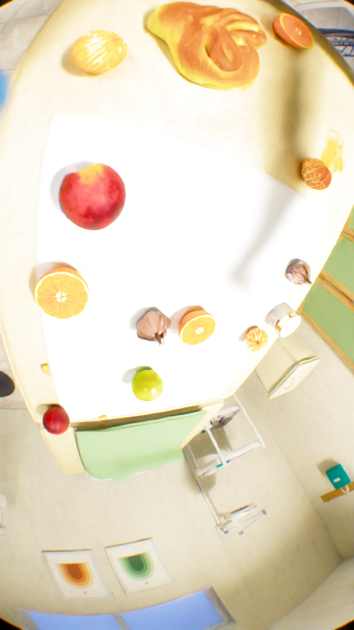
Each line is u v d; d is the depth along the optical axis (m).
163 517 1.031
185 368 0.497
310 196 0.309
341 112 0.197
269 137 0.220
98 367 0.388
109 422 0.586
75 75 0.107
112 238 0.250
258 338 0.460
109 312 0.319
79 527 0.797
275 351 1.462
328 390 1.380
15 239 0.200
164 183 0.228
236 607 0.376
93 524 0.851
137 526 0.931
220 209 0.275
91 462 0.705
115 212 0.178
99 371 0.396
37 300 0.228
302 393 1.598
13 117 0.111
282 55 0.121
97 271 0.270
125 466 0.746
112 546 0.755
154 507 1.082
